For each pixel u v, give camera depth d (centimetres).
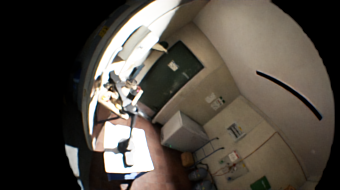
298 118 61.4
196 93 209.4
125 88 80.3
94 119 43.1
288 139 108.4
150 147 163.8
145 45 45.0
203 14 60.6
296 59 23.7
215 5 32.4
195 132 198.9
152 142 178.4
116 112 54.4
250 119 196.3
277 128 138.1
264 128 161.4
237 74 170.0
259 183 100.7
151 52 116.0
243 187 124.2
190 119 231.0
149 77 161.1
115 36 12.9
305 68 18.7
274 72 67.5
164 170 150.1
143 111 207.7
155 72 159.3
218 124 254.6
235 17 39.4
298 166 61.7
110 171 29.7
